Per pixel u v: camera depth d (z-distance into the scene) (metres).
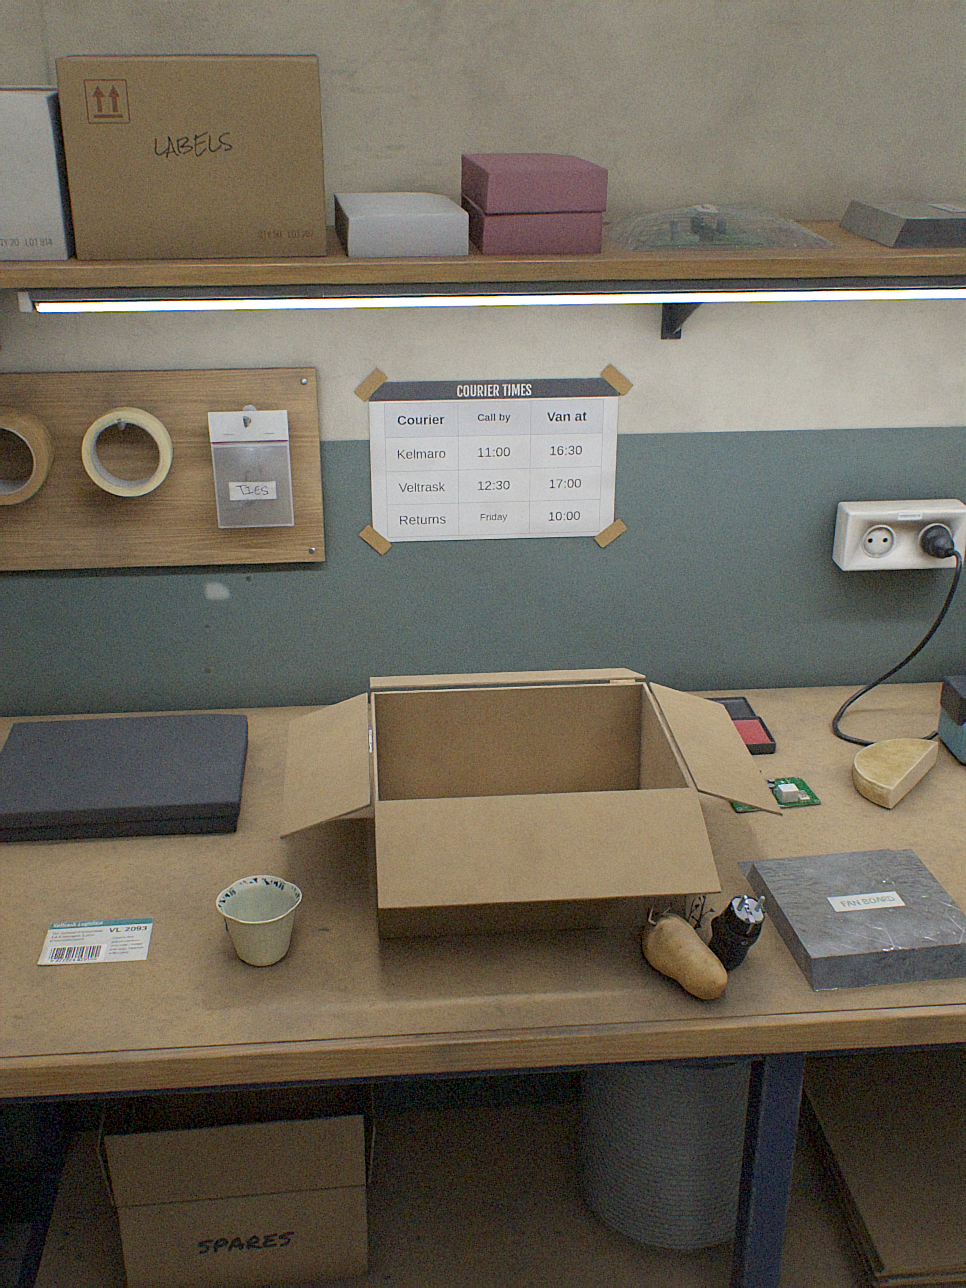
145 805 1.526
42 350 1.634
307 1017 1.262
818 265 1.391
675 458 1.751
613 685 1.547
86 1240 1.859
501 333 1.671
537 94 1.569
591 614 1.826
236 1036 1.239
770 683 1.888
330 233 1.541
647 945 1.307
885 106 1.606
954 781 1.655
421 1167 1.977
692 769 1.372
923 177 1.641
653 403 1.721
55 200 1.341
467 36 1.540
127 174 1.335
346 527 1.751
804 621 1.856
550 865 1.257
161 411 1.661
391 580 1.783
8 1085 1.211
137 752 1.636
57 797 1.541
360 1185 1.747
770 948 1.357
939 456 1.780
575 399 1.709
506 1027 1.250
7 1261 2.078
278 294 1.365
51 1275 1.807
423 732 1.550
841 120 1.608
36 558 1.719
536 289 1.384
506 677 1.586
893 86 1.598
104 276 1.337
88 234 1.352
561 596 1.812
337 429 1.700
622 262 1.374
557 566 1.795
